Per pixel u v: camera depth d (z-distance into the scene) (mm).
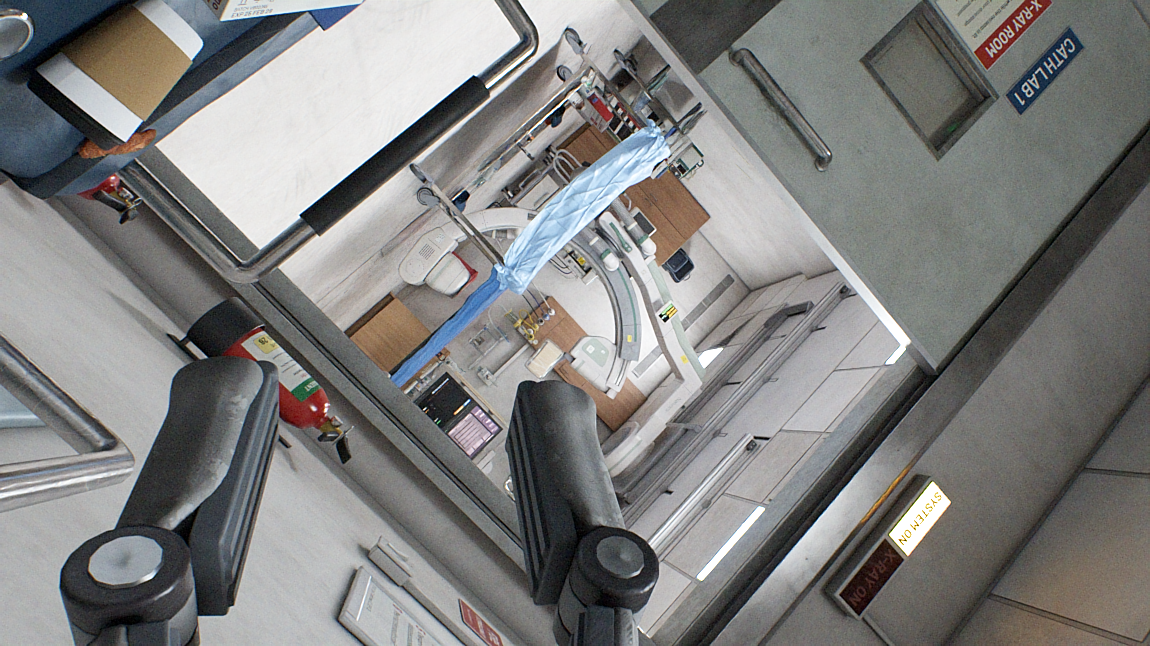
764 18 2345
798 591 2256
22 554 512
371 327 7870
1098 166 2728
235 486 94
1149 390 2793
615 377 6228
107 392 935
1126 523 2386
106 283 1468
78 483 386
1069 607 2293
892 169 2463
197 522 89
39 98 505
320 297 5694
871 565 2391
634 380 9227
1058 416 2725
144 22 522
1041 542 2589
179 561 83
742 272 9536
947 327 2503
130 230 1877
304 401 1577
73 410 454
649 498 5949
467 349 8645
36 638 453
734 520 4568
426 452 2066
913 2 2515
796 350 6337
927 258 2490
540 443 117
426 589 1574
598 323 9120
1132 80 2794
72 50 510
